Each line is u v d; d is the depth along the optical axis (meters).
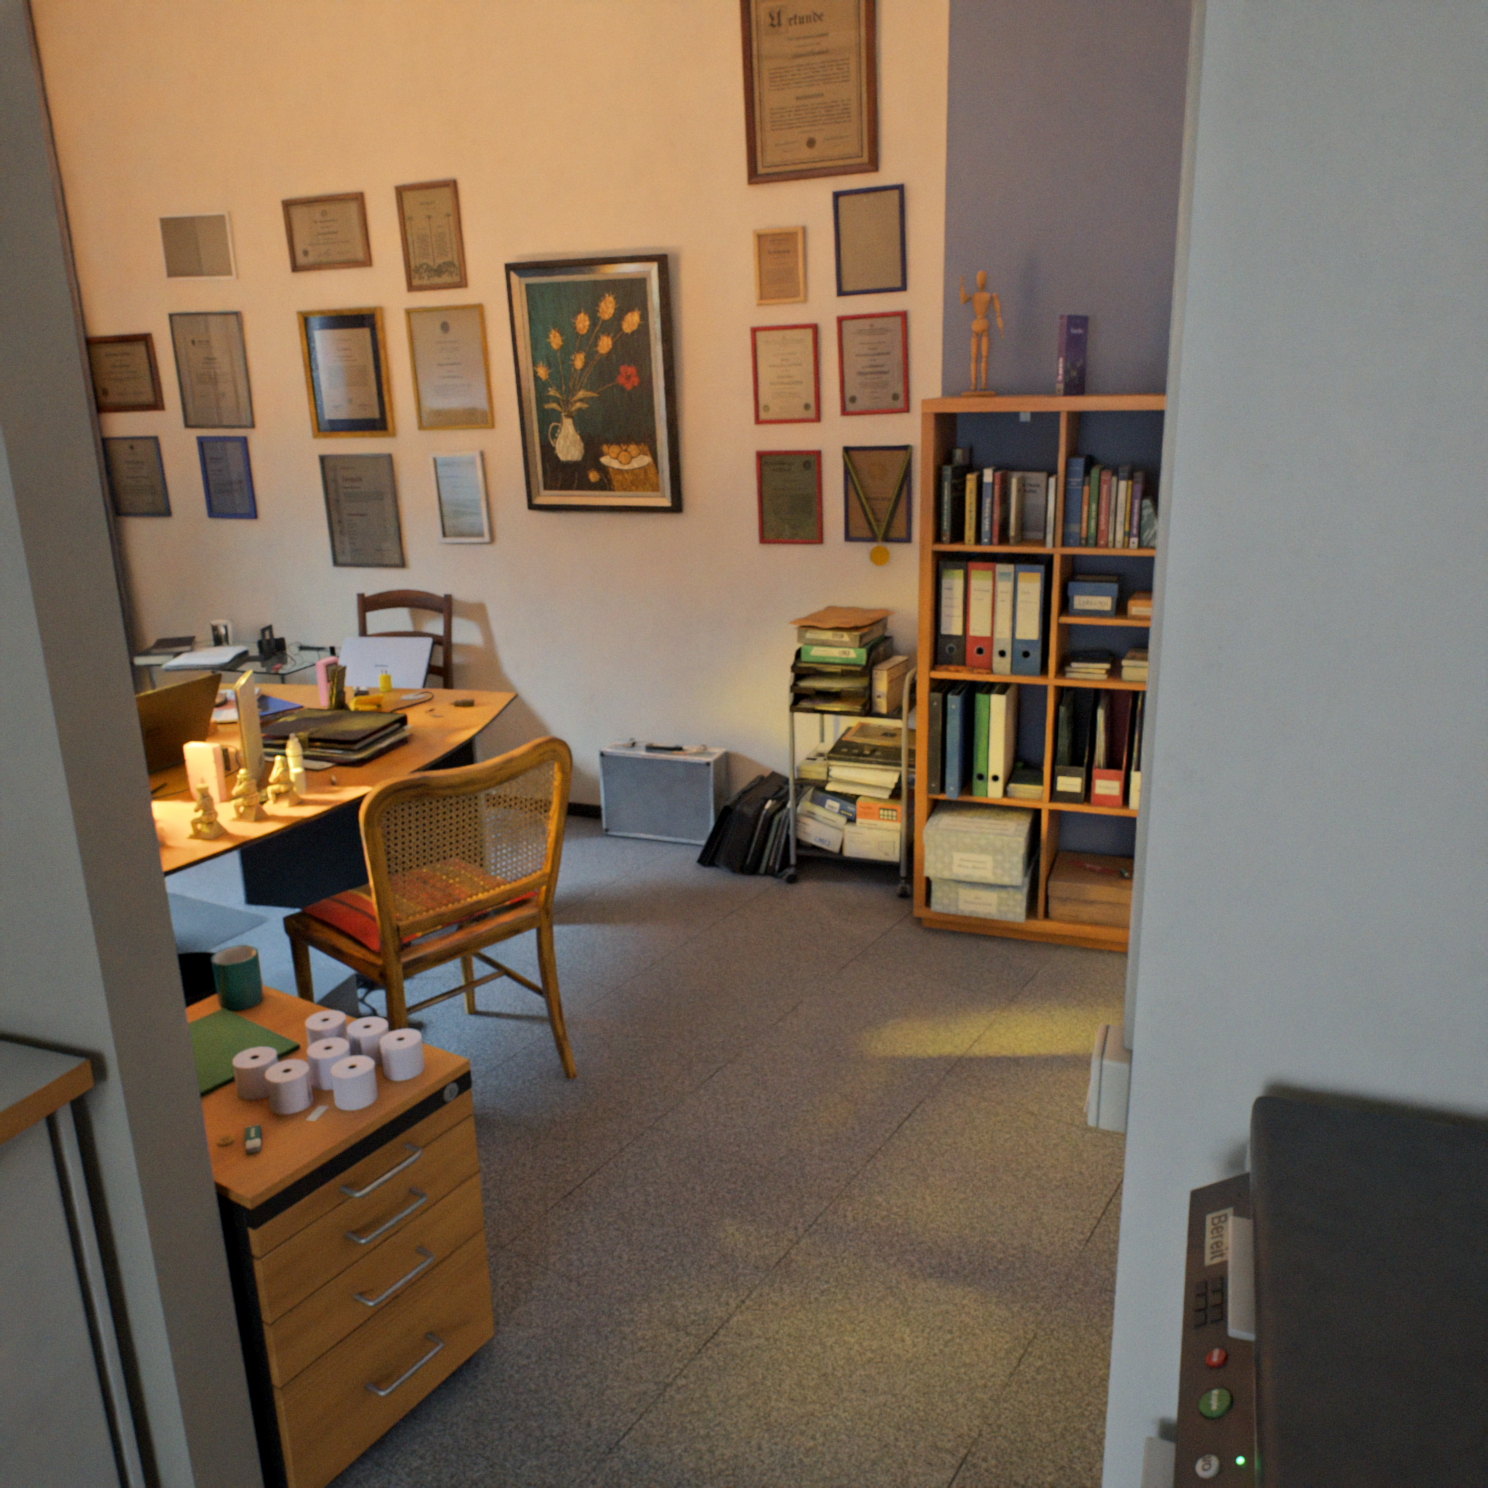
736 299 4.280
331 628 5.237
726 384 4.373
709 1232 2.592
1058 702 3.767
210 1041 2.170
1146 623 3.487
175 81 4.797
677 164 4.226
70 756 1.475
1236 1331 0.807
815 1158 2.827
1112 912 3.757
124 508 5.435
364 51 4.501
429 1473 2.037
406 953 2.849
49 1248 1.568
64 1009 1.582
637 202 4.308
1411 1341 0.770
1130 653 3.661
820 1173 2.774
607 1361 2.259
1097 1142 2.862
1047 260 3.635
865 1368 2.230
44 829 1.506
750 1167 2.801
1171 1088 1.102
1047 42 3.485
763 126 4.088
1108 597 3.543
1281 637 0.972
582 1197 2.712
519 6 4.266
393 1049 2.035
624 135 4.261
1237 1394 0.795
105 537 1.497
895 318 4.104
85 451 1.462
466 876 2.846
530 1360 2.266
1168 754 1.025
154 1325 1.693
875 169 3.990
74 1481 1.633
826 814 4.266
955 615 3.702
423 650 4.899
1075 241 3.596
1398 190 0.868
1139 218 3.524
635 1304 2.396
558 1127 2.966
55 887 1.527
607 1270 2.489
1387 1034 1.025
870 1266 2.483
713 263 4.274
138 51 4.817
